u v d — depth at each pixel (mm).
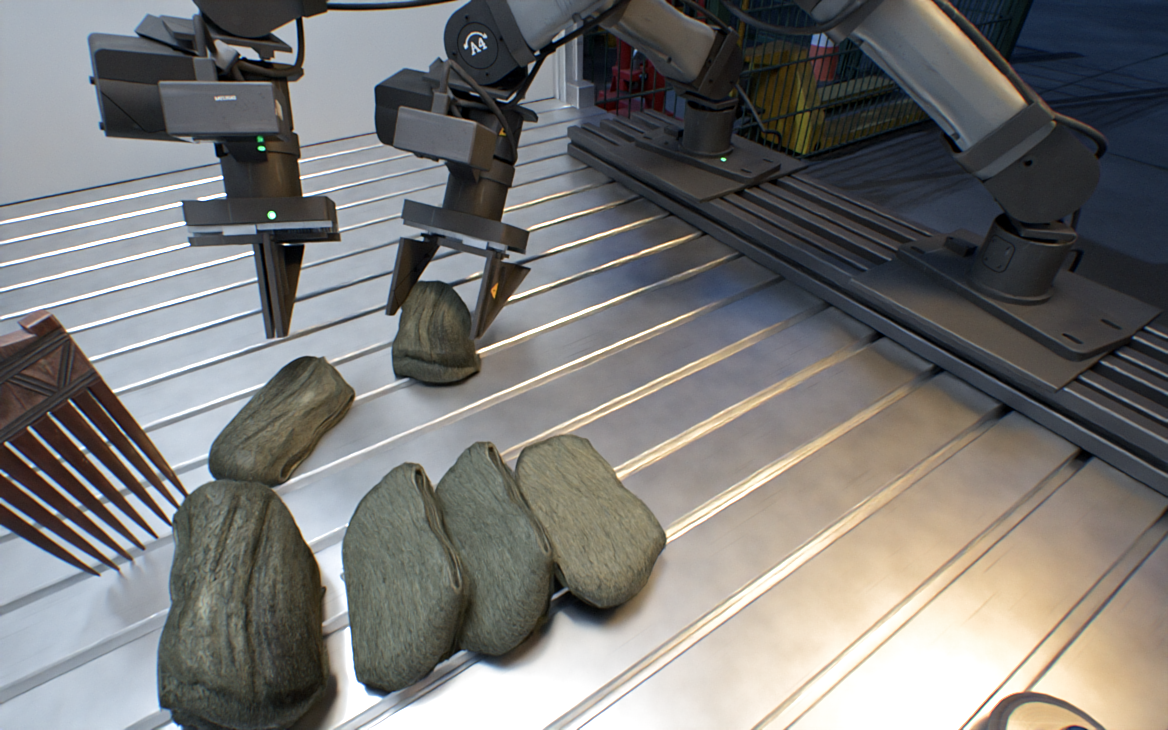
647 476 461
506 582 349
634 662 355
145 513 432
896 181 2686
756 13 5445
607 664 354
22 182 799
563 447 439
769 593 389
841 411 516
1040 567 404
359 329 599
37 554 407
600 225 768
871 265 619
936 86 457
